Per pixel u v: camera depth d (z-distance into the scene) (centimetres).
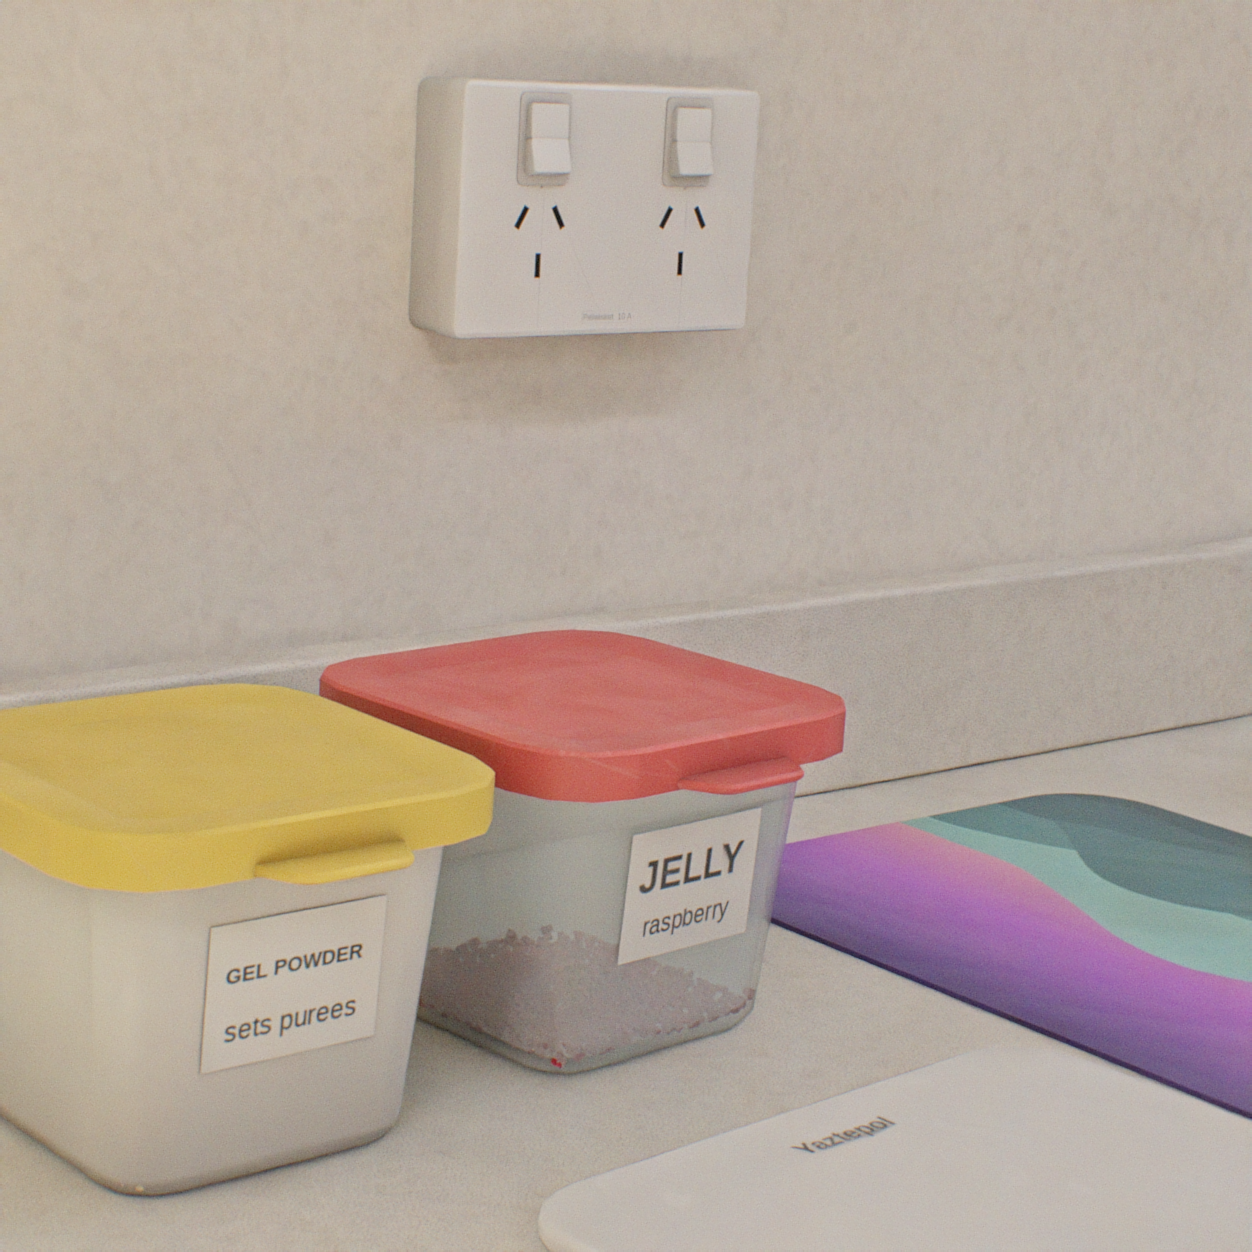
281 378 80.1
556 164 81.3
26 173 73.7
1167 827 92.7
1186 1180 59.6
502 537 86.5
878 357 95.5
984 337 98.7
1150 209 103.1
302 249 79.7
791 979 76.2
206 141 76.9
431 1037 70.3
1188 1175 59.9
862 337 94.8
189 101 76.4
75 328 75.5
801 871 85.5
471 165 79.9
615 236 83.9
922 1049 71.5
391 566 84.0
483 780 61.4
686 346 89.8
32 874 59.7
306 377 80.6
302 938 59.9
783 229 91.5
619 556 89.8
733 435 91.9
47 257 74.6
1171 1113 63.3
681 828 67.9
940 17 94.1
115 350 76.4
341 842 58.7
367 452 82.6
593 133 82.5
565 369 86.8
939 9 94.0
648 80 86.6
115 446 77.0
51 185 74.2
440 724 66.5
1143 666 104.7
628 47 85.8
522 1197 61.1
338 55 79.1
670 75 87.1
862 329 94.7
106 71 74.6
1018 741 101.0
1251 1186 59.5
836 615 93.6
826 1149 60.1
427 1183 61.5
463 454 84.9
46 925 59.6
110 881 56.2
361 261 81.0
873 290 94.7
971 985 76.0
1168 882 86.5
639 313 85.1
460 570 85.7
